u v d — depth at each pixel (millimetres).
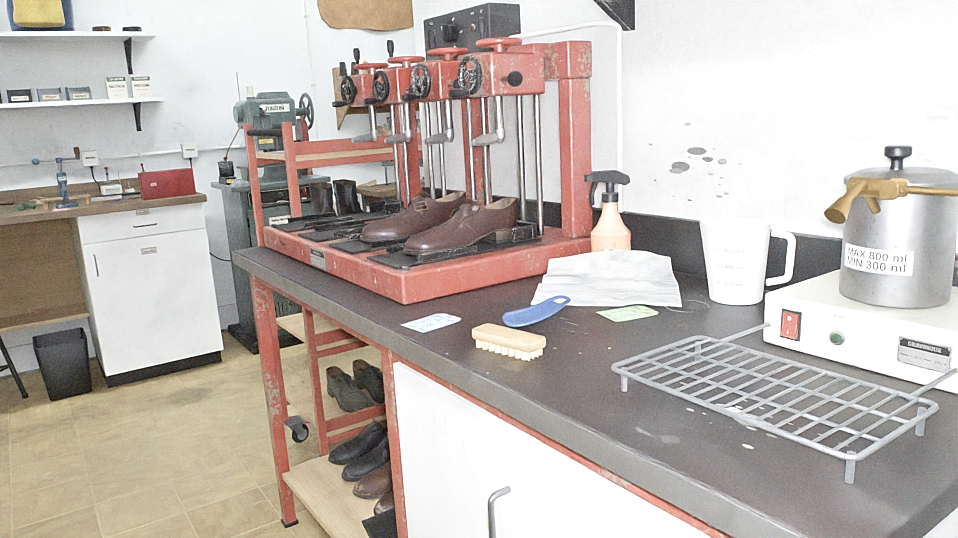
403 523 1313
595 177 1365
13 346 3483
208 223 3941
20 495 2326
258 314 1922
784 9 1143
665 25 1350
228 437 2695
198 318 3396
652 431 737
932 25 964
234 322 4106
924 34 975
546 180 1733
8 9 3136
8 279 3394
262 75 3978
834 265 1126
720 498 612
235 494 2277
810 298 925
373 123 1925
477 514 1063
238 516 2148
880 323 836
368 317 1209
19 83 3318
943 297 853
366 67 1862
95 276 3103
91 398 3152
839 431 712
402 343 1099
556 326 1105
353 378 2626
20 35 3111
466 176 1795
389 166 4536
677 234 1389
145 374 3355
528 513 944
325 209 2334
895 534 549
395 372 1222
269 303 2469
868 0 1030
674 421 757
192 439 2692
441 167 1813
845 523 559
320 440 2234
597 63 1519
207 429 2774
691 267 1374
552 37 1623
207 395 3123
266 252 1851
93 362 3642
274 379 1980
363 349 3633
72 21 3264
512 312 1141
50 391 3121
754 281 1148
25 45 3307
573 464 854
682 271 1395
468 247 1377
